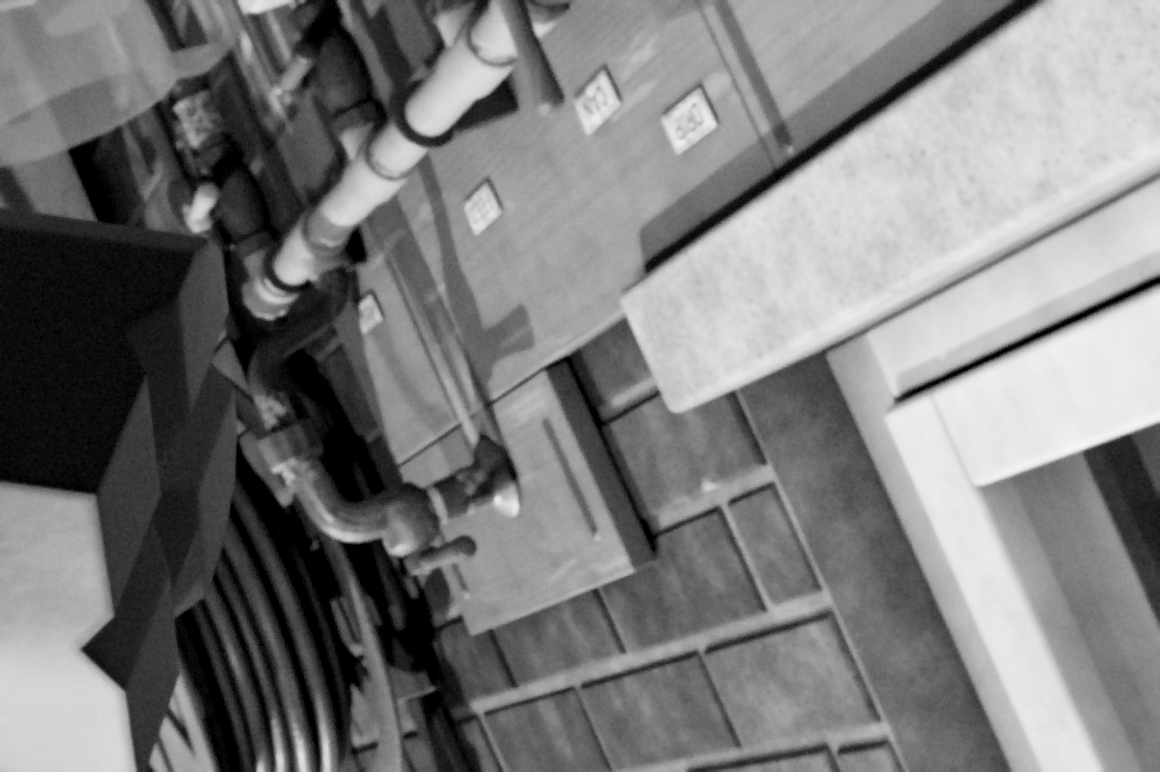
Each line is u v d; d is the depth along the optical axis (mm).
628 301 1295
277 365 1567
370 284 1692
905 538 1335
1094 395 1109
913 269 1038
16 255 96
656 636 1533
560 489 1526
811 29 1077
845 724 1343
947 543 1273
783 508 1321
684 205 1244
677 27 1182
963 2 970
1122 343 1075
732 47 1143
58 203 2268
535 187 1394
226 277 1967
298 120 1699
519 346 1500
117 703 95
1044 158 927
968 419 1211
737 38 1136
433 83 1303
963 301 1199
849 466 1333
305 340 1578
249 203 1699
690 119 1200
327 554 1822
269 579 1802
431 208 1543
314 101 1658
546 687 1749
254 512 1811
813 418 1332
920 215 1018
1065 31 887
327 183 1694
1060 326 1239
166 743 1896
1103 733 1228
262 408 1560
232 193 1698
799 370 1335
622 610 1565
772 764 1446
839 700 1339
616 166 1295
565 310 1420
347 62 1441
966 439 1220
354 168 1444
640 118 1251
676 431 1394
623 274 1335
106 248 97
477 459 1601
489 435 1597
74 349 93
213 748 1802
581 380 1489
